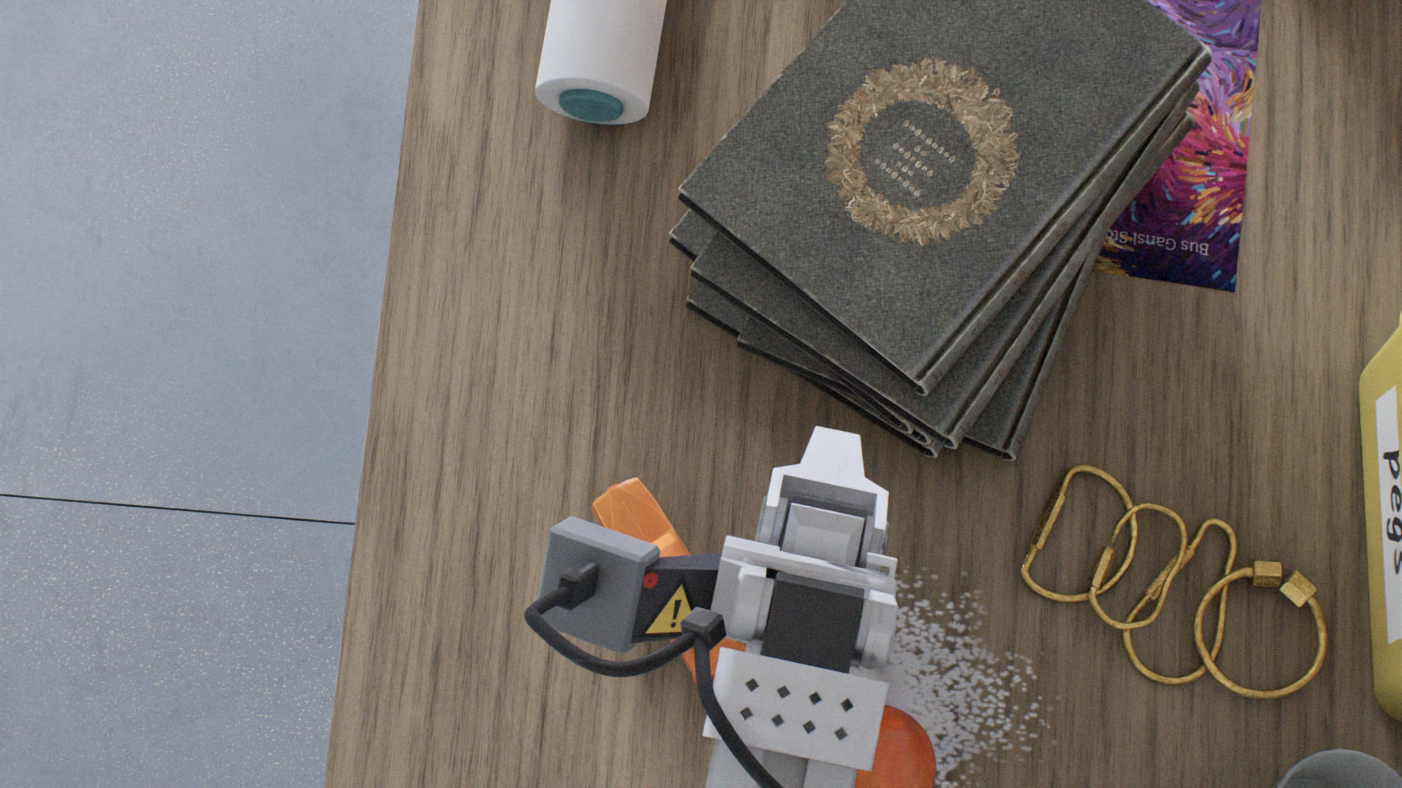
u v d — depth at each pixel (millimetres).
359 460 1924
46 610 1888
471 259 1017
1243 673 973
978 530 988
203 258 1969
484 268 1016
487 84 1039
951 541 986
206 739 1862
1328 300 1017
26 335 1949
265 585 1896
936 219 908
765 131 918
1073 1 932
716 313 997
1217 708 969
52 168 1989
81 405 1934
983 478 994
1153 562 985
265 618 1889
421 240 1019
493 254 1018
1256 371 1008
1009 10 931
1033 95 921
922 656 973
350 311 1958
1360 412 997
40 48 2018
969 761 962
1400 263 1022
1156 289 1017
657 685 968
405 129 1033
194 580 1896
